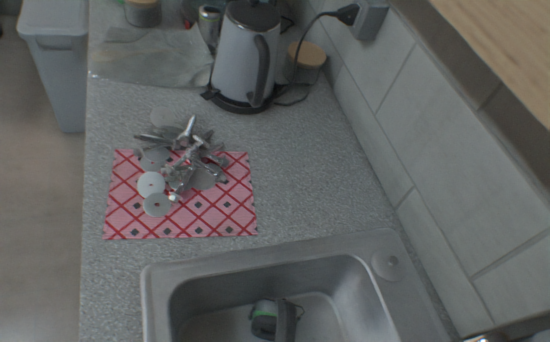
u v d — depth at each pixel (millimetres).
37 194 1668
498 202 575
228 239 704
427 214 727
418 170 741
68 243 1560
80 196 1701
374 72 852
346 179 851
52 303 1410
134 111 856
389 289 701
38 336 1336
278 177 818
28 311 1378
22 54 2186
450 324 683
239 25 770
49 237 1560
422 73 707
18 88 2023
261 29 765
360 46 897
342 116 983
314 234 746
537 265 525
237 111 905
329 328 808
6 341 1309
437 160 690
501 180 567
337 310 832
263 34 781
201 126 867
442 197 686
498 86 558
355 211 800
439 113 675
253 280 717
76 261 1521
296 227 748
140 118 847
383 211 815
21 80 2062
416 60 719
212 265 664
